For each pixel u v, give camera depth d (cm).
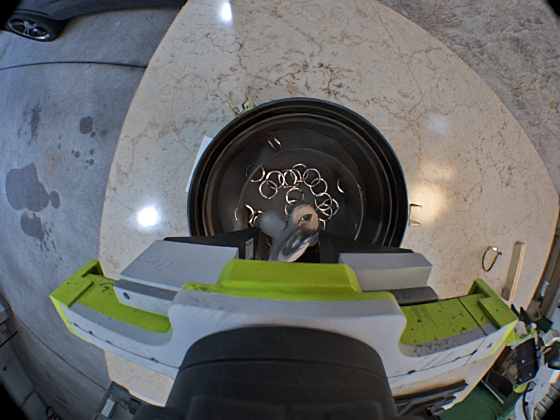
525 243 33.9
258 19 22.9
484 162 28.9
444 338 5.1
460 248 30.7
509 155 29.4
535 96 18.2
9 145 81.5
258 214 26.5
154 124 24.0
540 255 36.5
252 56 23.8
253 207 26.6
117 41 86.5
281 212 26.9
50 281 103.9
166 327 5.6
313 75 24.8
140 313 5.9
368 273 7.4
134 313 5.8
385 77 25.5
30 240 97.3
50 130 89.1
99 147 96.8
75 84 87.0
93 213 101.8
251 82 24.4
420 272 7.4
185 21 21.9
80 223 101.6
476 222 30.4
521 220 32.3
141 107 23.4
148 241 26.1
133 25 85.8
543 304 108.0
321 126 22.6
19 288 100.1
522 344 20.1
